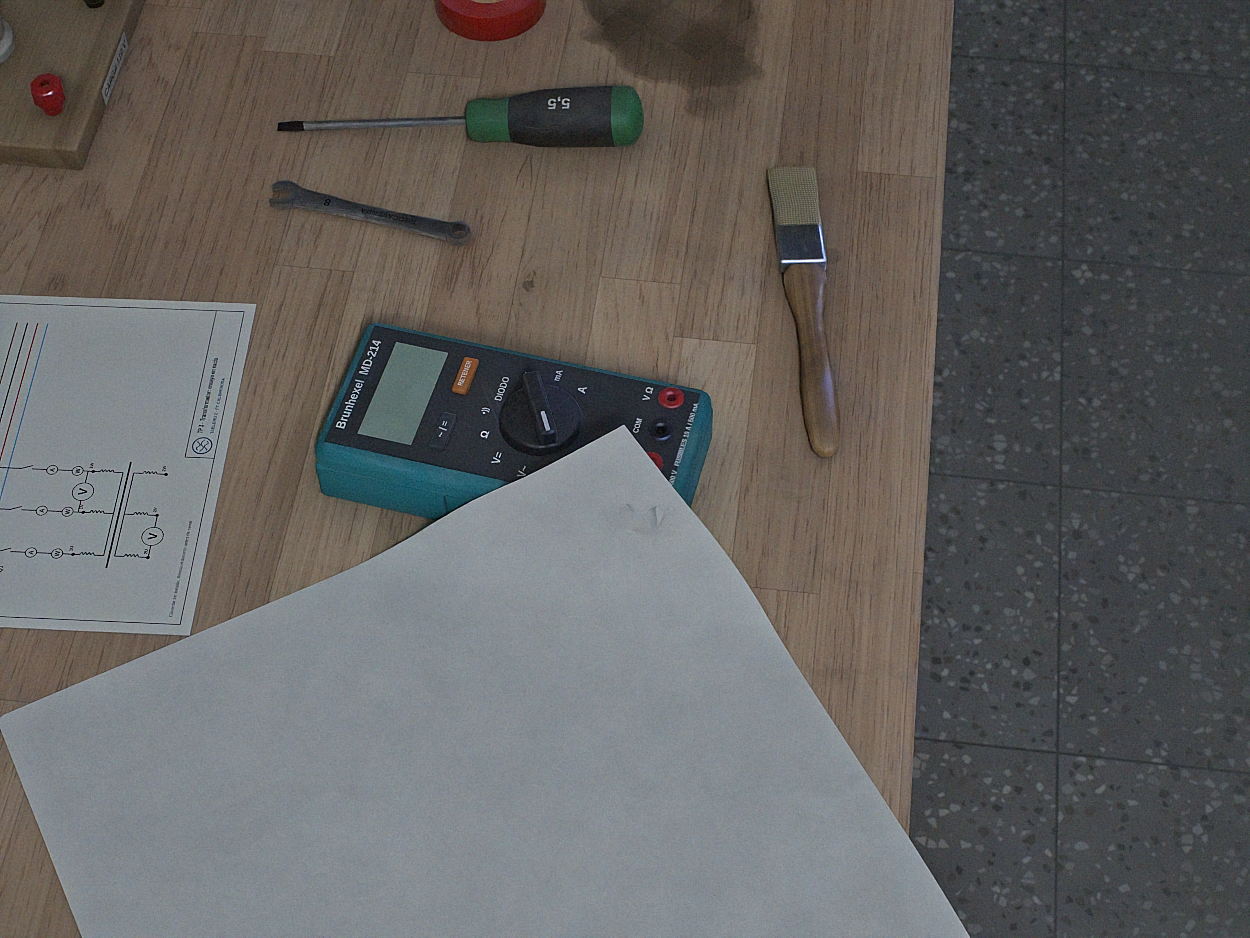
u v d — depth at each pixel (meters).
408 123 1.221
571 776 0.989
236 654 1.029
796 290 1.145
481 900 0.954
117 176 1.212
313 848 0.970
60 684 1.021
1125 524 2.087
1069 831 1.898
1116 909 1.855
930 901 0.953
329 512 1.077
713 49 1.266
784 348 1.134
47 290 1.163
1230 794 1.917
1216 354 2.207
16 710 1.012
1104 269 2.275
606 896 0.955
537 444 1.039
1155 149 2.375
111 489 1.086
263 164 1.216
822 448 1.086
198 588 1.051
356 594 1.048
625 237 1.181
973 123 2.401
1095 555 2.066
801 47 1.266
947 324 2.234
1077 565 2.060
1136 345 2.215
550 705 1.011
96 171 1.214
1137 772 1.931
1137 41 2.474
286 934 0.946
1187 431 2.151
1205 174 2.353
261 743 1.001
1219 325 2.229
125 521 1.074
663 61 1.260
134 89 1.252
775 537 1.065
